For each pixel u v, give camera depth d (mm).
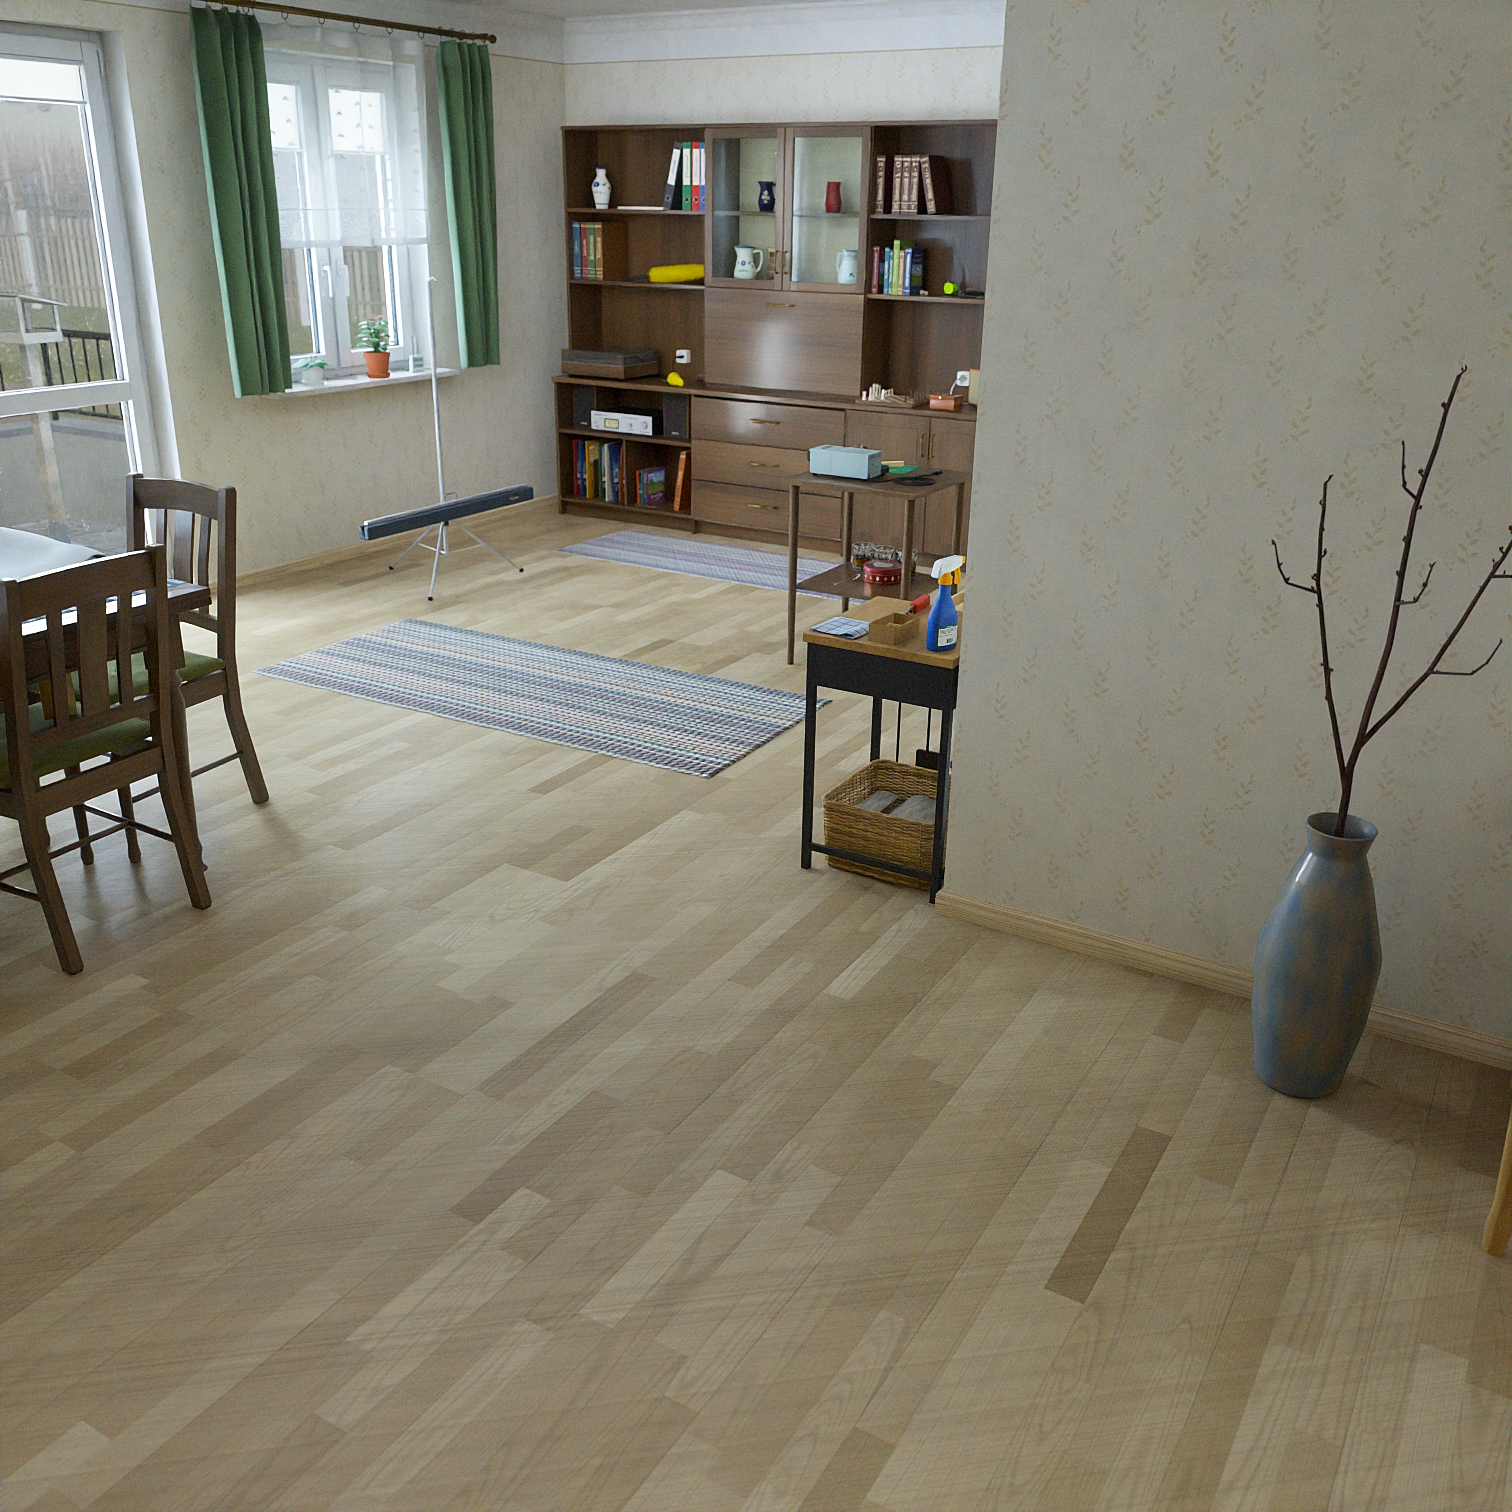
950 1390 2143
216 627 3946
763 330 7112
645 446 7820
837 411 6884
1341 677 2904
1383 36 2526
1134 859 3268
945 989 3233
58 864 3769
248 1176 2586
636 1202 2534
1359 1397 2141
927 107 6666
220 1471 1989
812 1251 2422
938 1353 2211
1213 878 3182
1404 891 2971
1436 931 2962
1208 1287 2354
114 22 5401
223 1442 2036
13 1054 2940
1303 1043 2781
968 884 3522
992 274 3020
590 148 7582
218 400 6141
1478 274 2562
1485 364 2600
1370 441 2739
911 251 6659
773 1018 3109
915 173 6532
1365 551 2805
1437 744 2847
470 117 6779
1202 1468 2017
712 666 5440
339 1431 2056
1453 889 2918
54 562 3564
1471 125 2499
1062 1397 2133
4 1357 2178
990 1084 2887
